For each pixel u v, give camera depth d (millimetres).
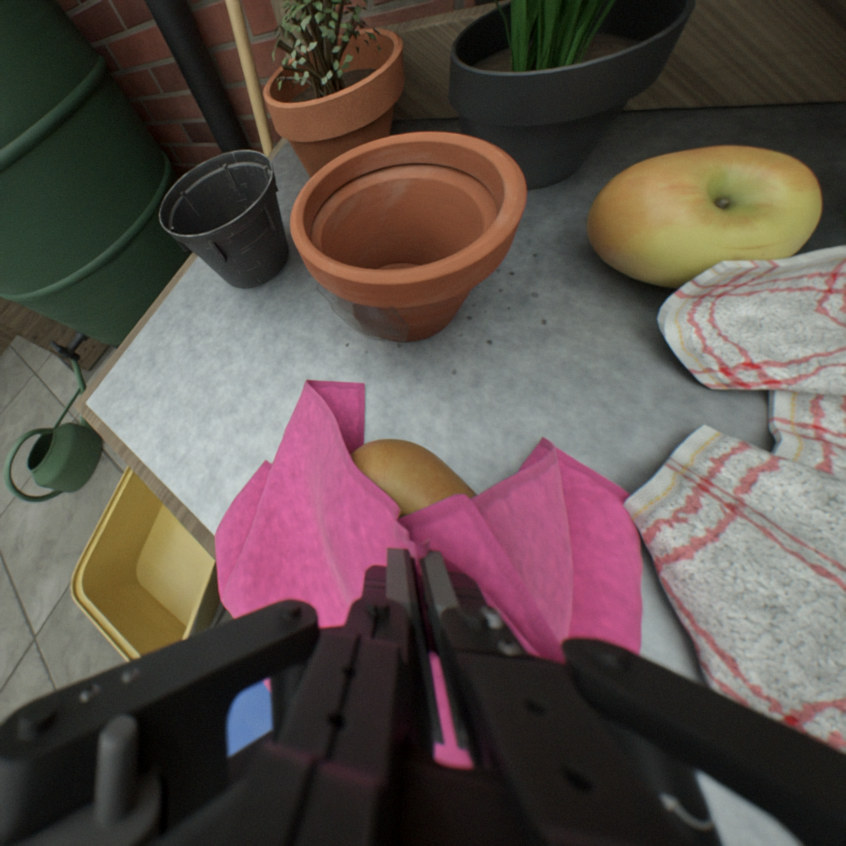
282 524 181
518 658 56
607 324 187
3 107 538
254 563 172
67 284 744
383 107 270
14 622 1030
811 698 103
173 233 251
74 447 1169
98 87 675
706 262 150
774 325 153
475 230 179
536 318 203
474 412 187
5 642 1007
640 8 205
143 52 793
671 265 159
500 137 229
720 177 151
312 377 236
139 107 979
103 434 278
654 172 160
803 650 104
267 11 561
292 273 299
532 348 195
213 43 668
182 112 891
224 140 761
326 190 211
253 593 164
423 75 320
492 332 208
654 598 130
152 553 990
